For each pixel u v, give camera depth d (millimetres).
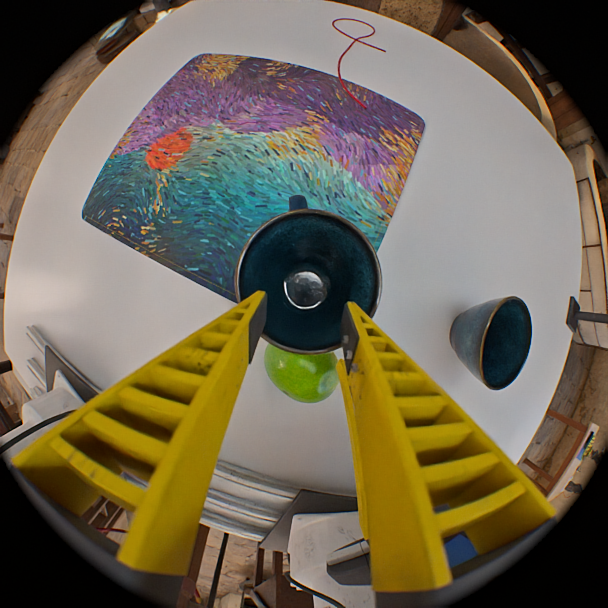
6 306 190
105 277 206
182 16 171
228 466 216
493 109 215
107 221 200
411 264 220
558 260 234
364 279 156
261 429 222
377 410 53
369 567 64
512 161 221
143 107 193
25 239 189
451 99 212
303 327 179
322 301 206
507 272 228
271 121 204
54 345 204
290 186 209
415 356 226
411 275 221
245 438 222
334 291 199
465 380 231
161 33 175
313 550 154
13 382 989
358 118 207
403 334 224
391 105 208
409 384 60
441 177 217
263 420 222
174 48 184
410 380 59
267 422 222
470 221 221
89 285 205
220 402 54
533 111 549
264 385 220
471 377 232
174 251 207
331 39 198
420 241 220
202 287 213
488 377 173
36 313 199
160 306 211
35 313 199
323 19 192
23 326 197
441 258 222
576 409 1298
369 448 52
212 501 205
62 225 196
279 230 150
